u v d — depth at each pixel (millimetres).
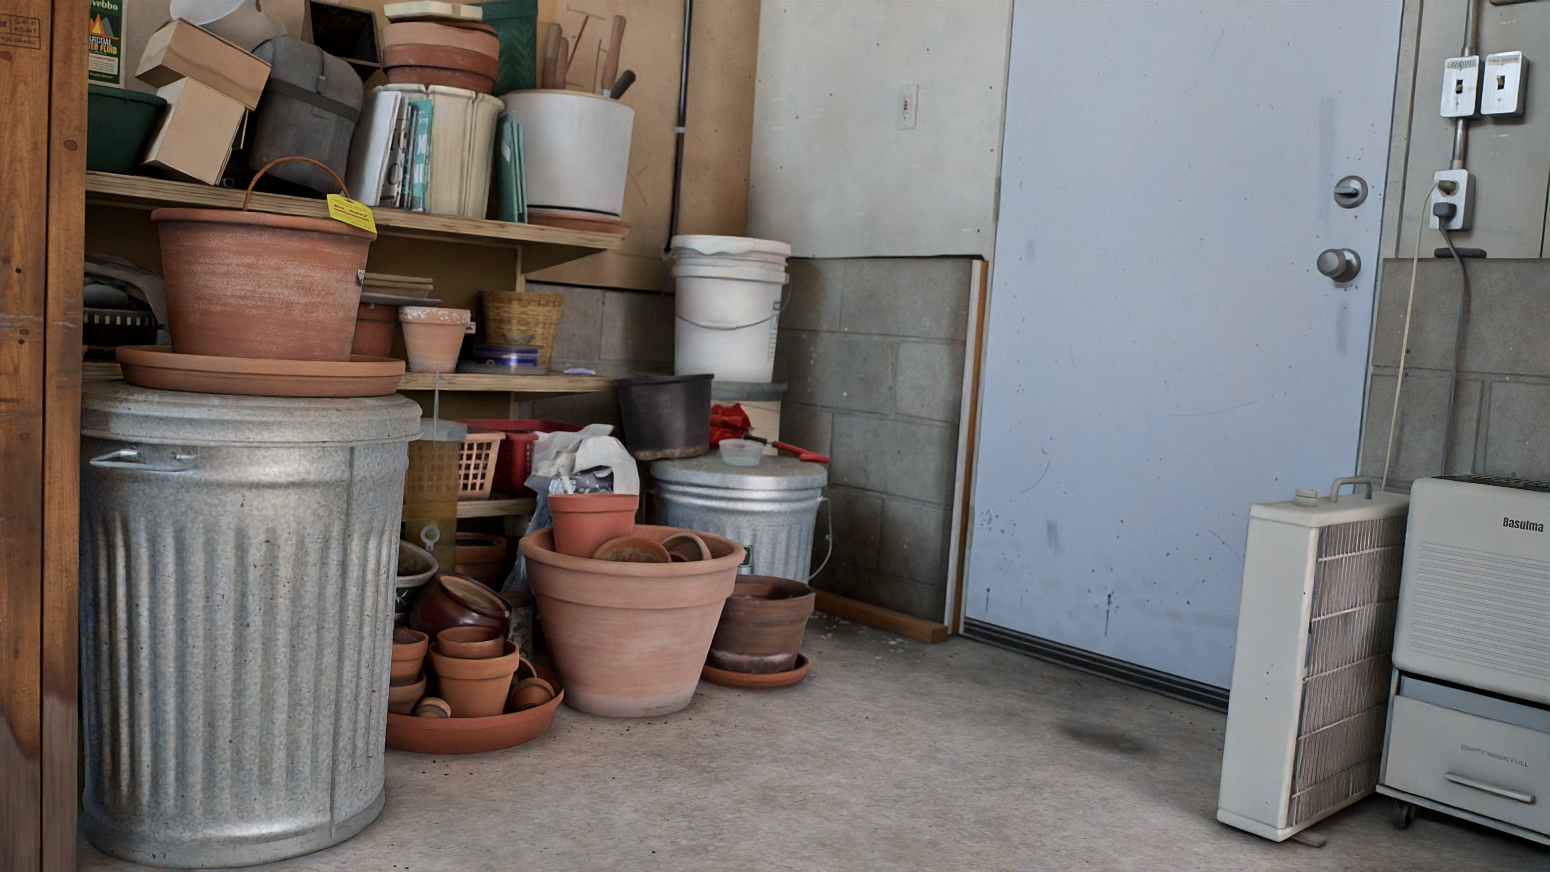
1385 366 2144
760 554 2625
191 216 1480
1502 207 2084
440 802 1746
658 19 3328
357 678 1598
